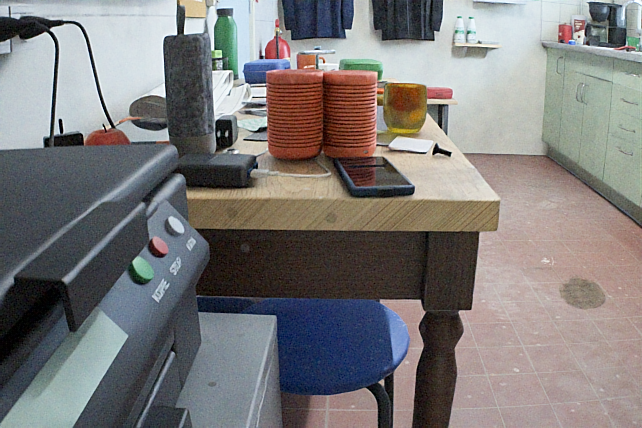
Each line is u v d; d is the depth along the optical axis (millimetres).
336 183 690
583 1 3847
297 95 753
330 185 681
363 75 764
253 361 496
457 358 1631
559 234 2603
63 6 923
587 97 3280
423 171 745
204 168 671
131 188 343
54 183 333
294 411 1406
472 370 1567
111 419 218
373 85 782
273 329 556
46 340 218
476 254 667
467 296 686
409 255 694
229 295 723
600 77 3062
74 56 990
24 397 186
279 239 694
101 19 1097
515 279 2142
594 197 3186
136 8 1292
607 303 1915
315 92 765
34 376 199
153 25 1426
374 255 696
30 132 848
